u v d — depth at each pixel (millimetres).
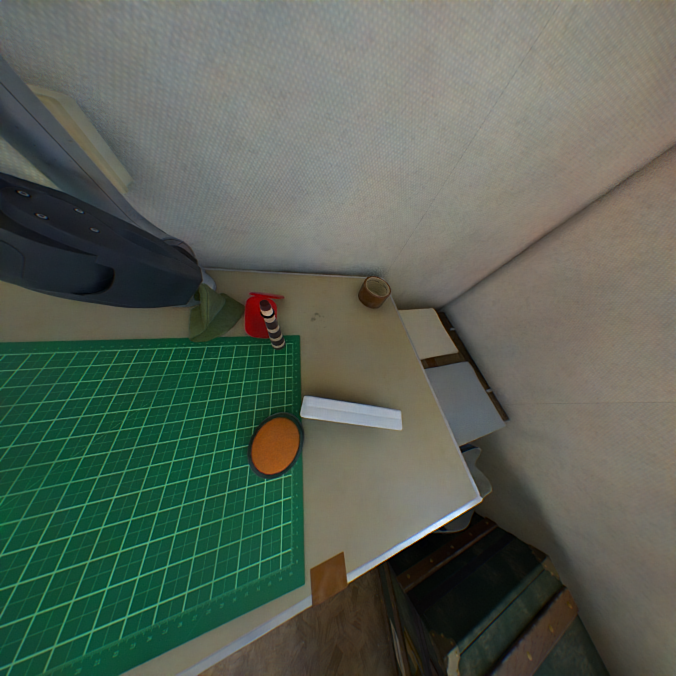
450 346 640
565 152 315
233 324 316
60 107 165
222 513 193
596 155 330
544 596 423
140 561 164
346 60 187
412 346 408
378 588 659
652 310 372
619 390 416
